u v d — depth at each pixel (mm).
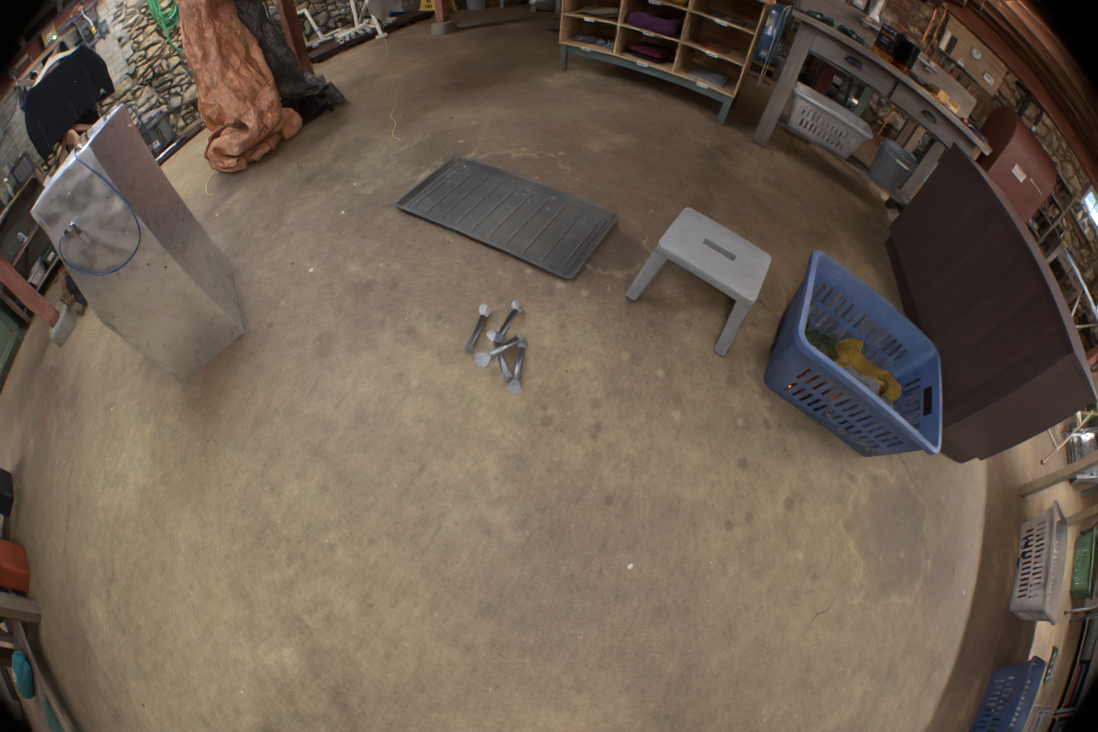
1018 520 764
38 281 1026
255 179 1402
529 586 774
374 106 1680
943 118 788
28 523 521
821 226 1387
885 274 1304
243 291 1092
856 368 985
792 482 889
